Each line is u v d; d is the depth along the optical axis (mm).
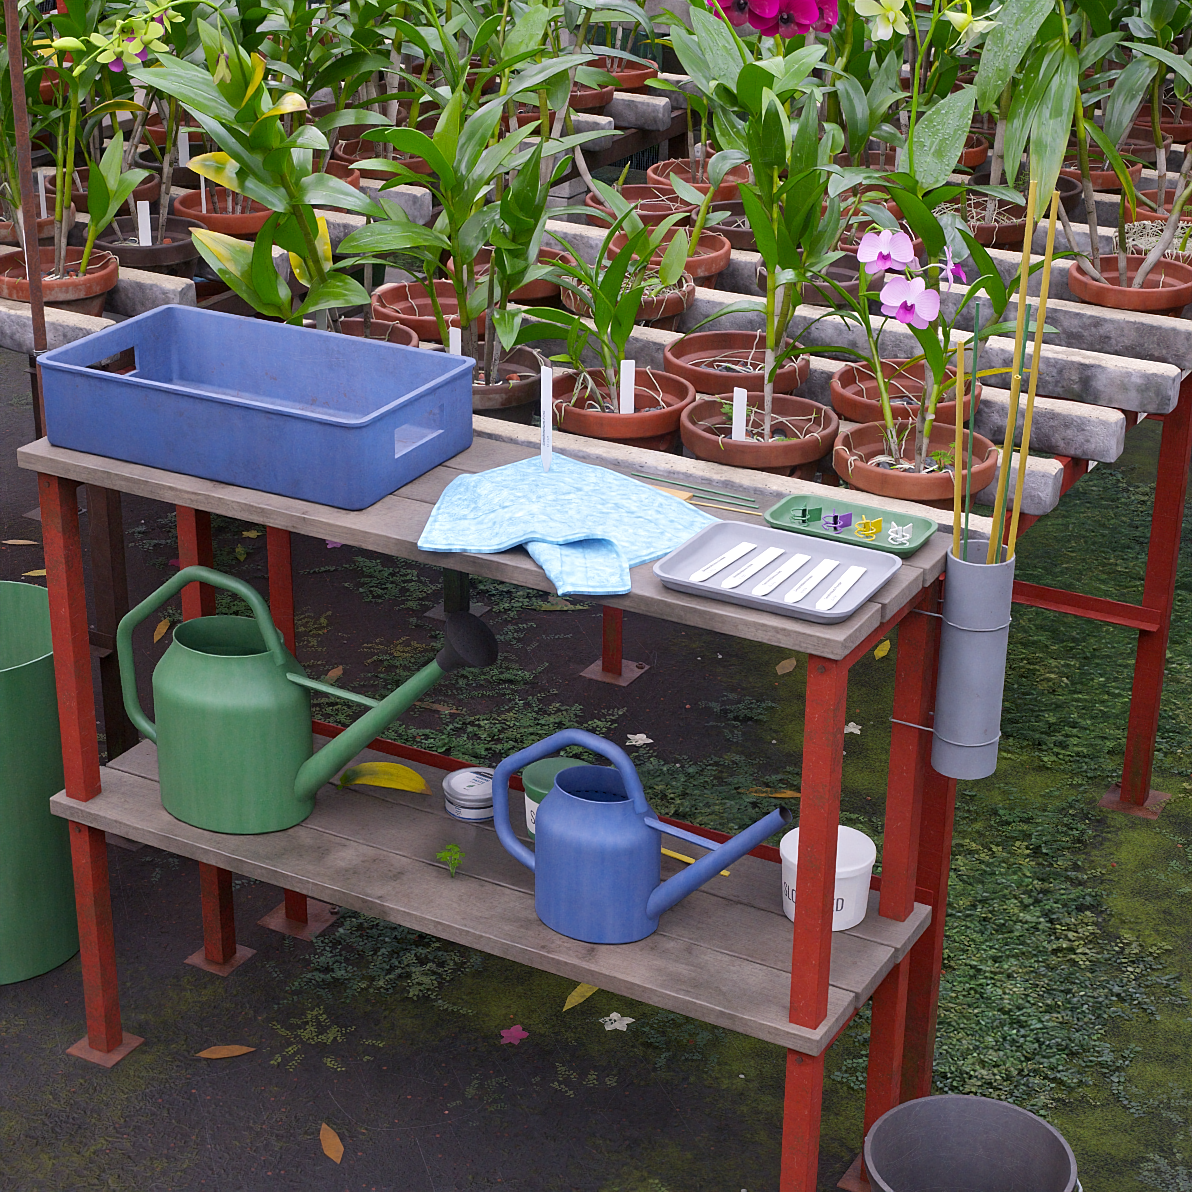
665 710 3802
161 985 3056
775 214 2538
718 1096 2849
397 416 2460
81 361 2631
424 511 2442
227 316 2723
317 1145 2752
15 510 4561
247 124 2536
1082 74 3794
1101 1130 2797
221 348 2743
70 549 2646
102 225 3157
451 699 3830
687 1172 2715
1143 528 4528
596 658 3980
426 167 3757
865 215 3501
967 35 2569
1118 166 3156
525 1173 2709
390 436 2455
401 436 2631
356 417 2683
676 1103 2835
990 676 2379
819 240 2864
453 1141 2762
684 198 3327
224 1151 2740
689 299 3096
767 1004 2397
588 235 3456
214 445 2492
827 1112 2823
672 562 2295
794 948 2332
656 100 4311
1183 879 3332
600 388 2788
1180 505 3333
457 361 2591
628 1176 2706
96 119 3293
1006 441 2242
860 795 3549
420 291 3111
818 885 2290
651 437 2670
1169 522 3342
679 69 6650
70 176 3098
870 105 3547
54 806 2776
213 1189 2676
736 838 2404
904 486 2479
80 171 3657
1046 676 3887
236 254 2798
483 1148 2750
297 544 4421
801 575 2295
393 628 4082
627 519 2406
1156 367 2909
